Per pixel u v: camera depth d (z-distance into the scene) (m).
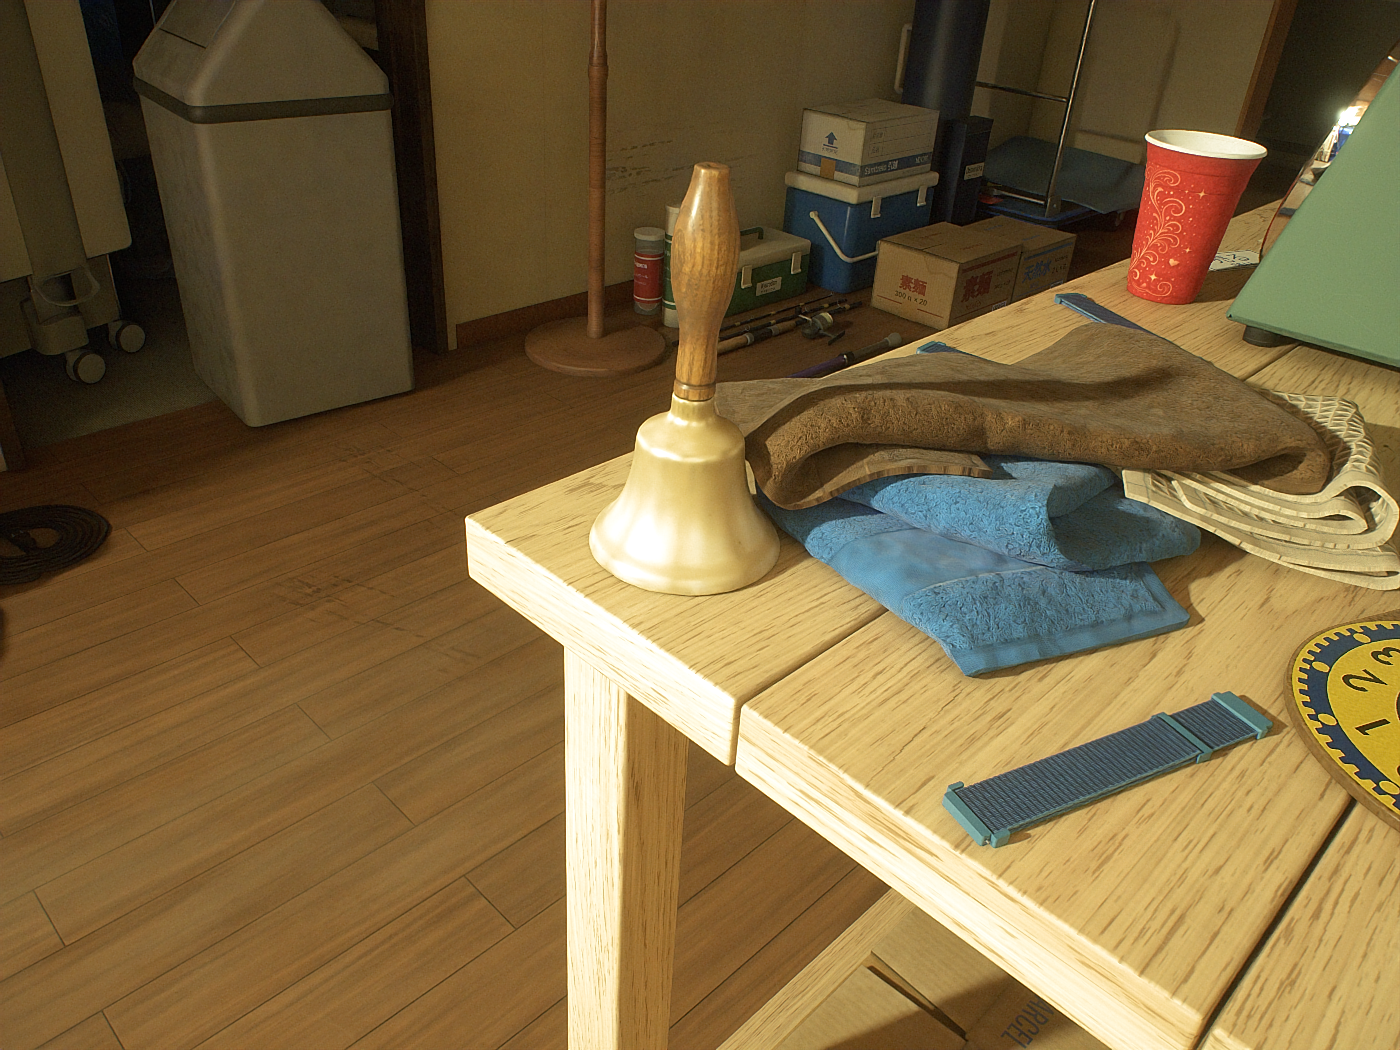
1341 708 0.383
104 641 1.570
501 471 2.078
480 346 2.612
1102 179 3.765
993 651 0.394
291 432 2.169
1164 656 0.412
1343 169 0.639
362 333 2.205
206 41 1.844
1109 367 0.552
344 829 1.291
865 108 3.056
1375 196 0.632
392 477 2.034
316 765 1.380
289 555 1.789
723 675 0.387
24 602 1.639
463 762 1.399
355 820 1.304
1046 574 0.427
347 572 1.755
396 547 1.827
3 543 1.772
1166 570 0.466
